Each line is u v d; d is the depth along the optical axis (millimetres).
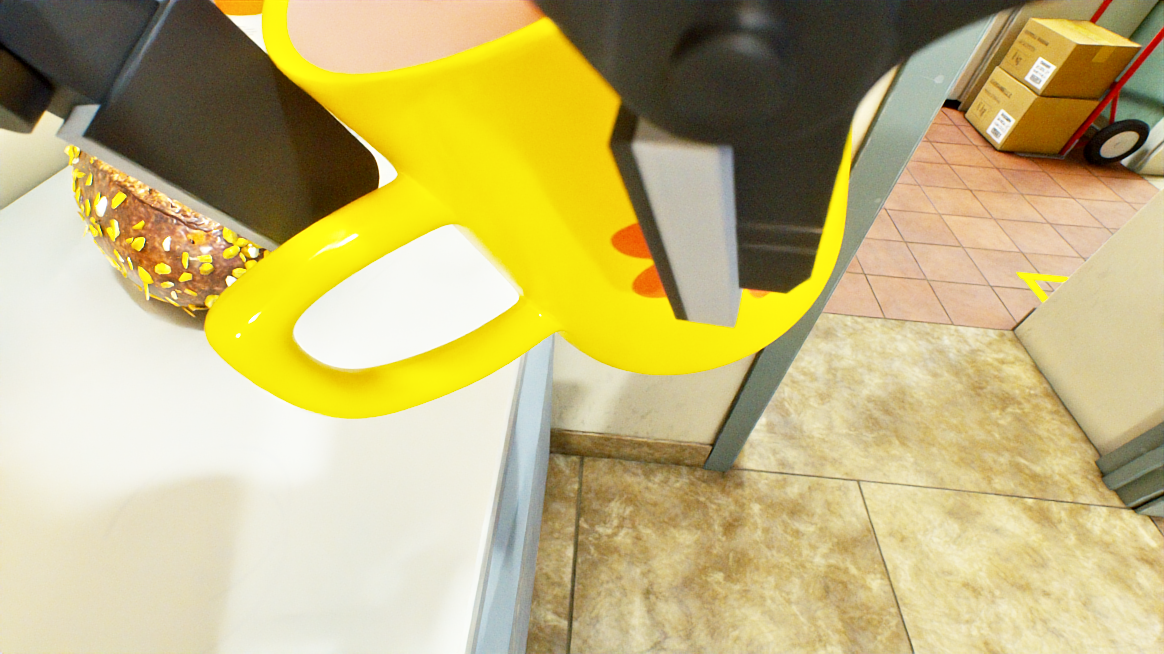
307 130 76
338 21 89
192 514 217
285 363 74
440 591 201
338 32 88
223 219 70
